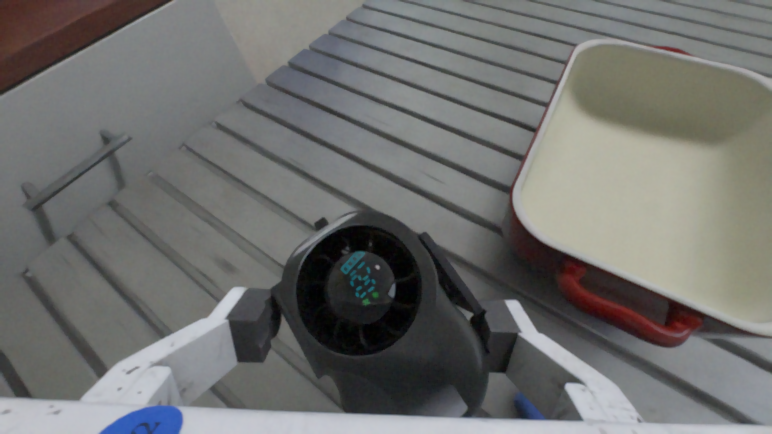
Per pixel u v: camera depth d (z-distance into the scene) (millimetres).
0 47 275
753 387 203
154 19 349
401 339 84
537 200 275
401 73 406
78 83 318
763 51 386
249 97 400
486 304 96
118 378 63
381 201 301
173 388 66
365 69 426
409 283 176
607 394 66
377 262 92
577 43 418
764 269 184
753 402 198
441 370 81
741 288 192
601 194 278
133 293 267
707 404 209
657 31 422
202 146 357
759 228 200
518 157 326
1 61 267
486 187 302
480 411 216
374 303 88
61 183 314
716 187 251
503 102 365
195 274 285
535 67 396
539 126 232
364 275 90
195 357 76
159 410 51
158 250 289
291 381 223
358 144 343
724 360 212
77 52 309
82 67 315
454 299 96
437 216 288
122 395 59
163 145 422
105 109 348
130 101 365
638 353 218
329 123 364
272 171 330
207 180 329
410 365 82
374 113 368
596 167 295
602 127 321
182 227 299
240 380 225
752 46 393
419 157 328
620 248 250
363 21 483
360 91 395
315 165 331
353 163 329
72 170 320
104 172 376
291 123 369
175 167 342
